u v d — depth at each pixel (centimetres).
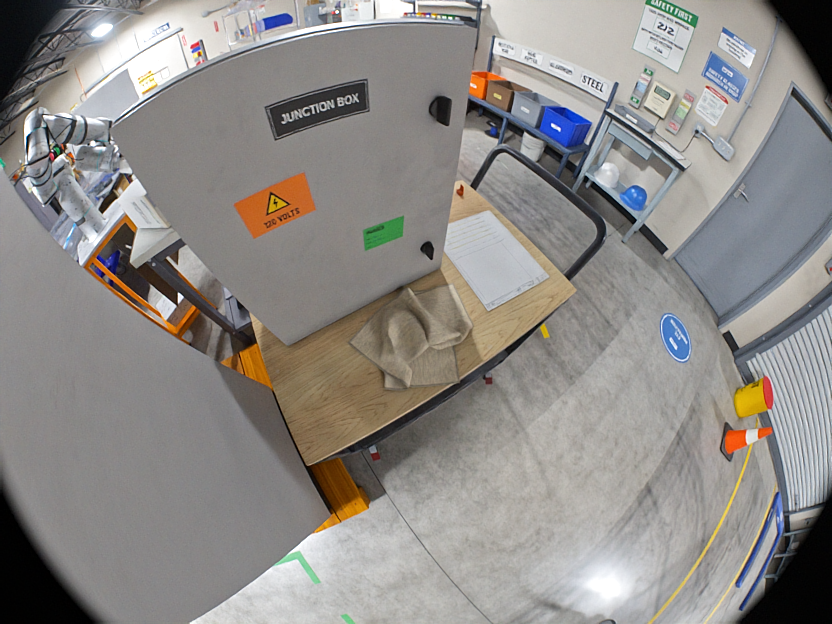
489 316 58.3
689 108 97.7
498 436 114.0
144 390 31.8
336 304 51.5
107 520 9.0
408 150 32.5
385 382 49.5
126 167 52.6
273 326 44.9
